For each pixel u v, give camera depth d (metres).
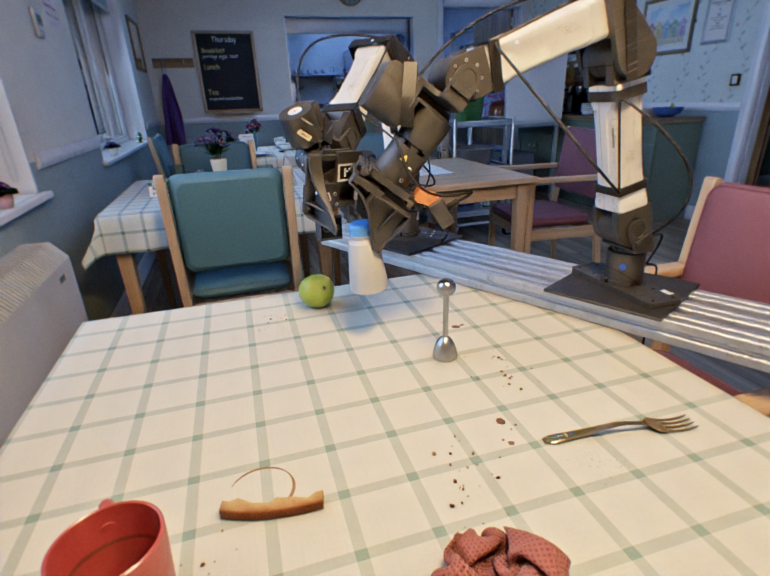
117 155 3.109
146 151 4.261
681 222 4.250
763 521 0.455
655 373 0.691
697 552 0.427
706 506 0.473
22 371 1.251
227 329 0.873
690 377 0.679
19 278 1.374
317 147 0.829
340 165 0.770
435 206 0.702
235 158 2.862
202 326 0.888
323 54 8.601
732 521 0.456
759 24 3.566
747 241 1.094
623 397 0.641
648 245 0.806
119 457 0.568
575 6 0.648
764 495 0.483
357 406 0.642
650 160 4.058
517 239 2.428
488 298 0.960
